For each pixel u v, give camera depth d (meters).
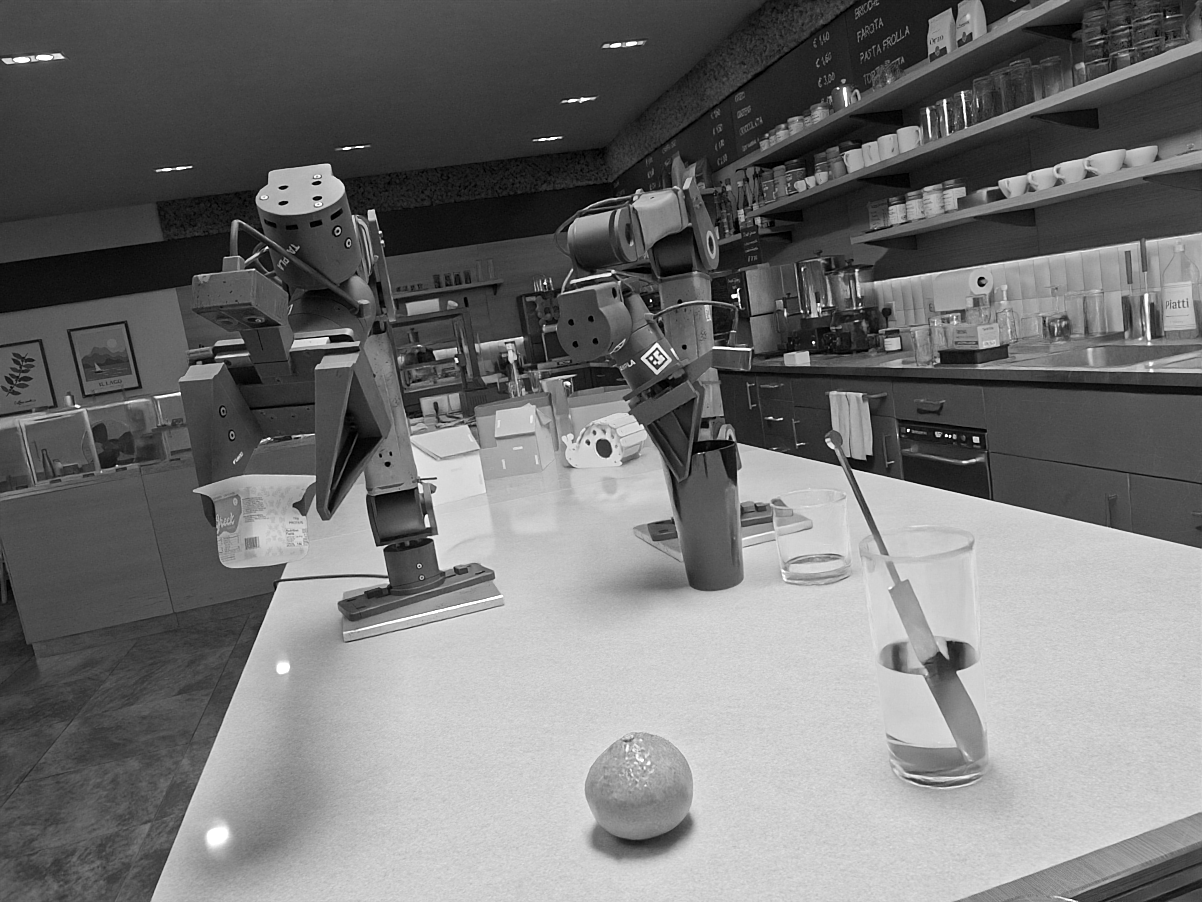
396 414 1.015
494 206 7.495
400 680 0.863
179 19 3.546
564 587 1.085
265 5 3.557
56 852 2.647
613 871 0.508
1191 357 2.133
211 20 3.612
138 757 3.264
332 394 0.554
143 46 3.757
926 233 3.660
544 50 4.737
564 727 0.703
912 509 1.179
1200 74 2.371
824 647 0.776
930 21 3.211
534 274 7.641
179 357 7.038
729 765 0.604
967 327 2.656
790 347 4.410
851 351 4.010
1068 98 2.492
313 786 0.671
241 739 0.781
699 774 0.599
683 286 1.154
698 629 0.870
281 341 0.565
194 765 3.118
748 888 0.474
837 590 0.915
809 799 0.548
